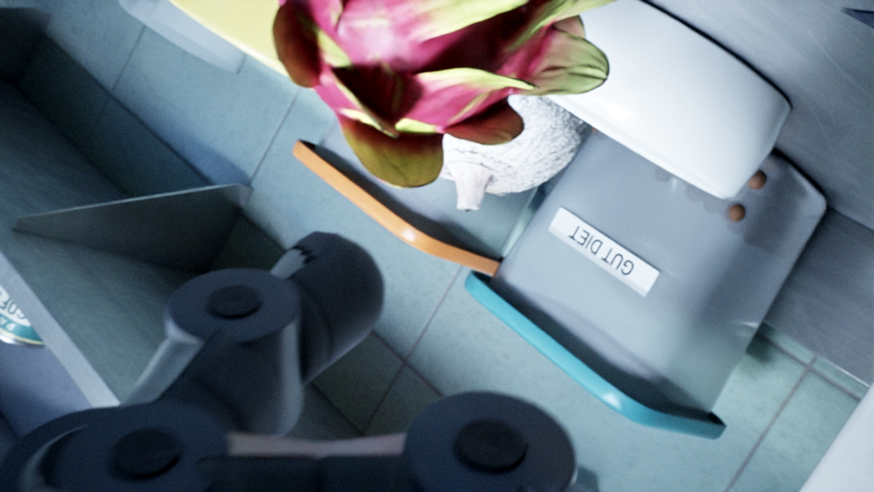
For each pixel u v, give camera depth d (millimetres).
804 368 704
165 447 95
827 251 687
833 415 687
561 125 508
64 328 771
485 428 99
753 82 373
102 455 95
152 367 128
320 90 317
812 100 369
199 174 1124
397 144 328
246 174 1079
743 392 724
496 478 94
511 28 288
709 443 731
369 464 95
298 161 1037
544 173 535
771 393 713
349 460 95
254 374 127
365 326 151
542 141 506
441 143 333
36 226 911
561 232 607
